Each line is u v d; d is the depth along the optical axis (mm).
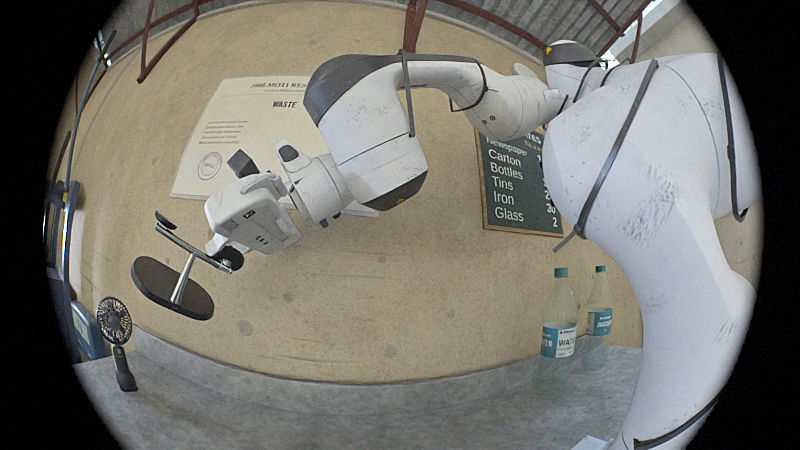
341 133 192
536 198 553
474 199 502
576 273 555
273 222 245
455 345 412
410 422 287
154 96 315
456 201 487
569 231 581
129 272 230
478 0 622
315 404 285
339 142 199
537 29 693
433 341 404
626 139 66
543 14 599
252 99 411
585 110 89
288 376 316
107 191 216
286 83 444
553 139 112
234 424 170
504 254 491
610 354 390
